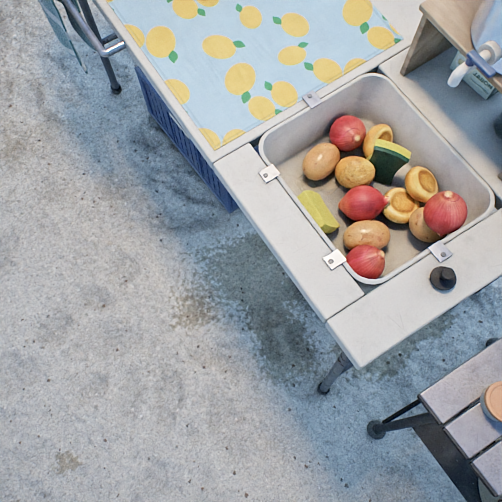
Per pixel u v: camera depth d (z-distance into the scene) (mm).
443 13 924
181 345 1701
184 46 1106
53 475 1581
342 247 1078
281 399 1642
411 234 1086
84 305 1749
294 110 1054
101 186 1896
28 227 1844
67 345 1705
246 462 1584
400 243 1080
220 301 1748
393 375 1664
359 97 1123
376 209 1044
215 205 1863
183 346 1699
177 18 1129
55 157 1936
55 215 1859
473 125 1037
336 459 1585
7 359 1694
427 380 1659
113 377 1670
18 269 1793
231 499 1552
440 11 926
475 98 1057
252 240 1821
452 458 1306
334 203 1112
